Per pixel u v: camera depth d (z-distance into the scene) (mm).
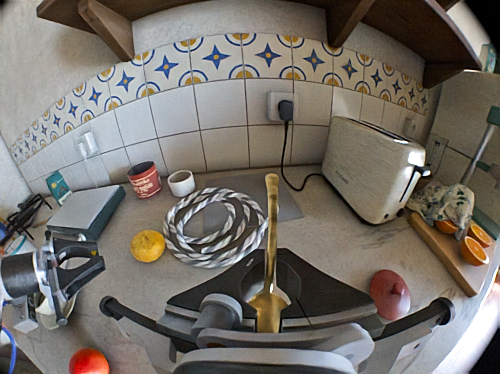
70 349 71
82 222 261
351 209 290
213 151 466
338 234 255
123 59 248
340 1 136
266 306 97
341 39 218
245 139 447
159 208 370
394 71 261
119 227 316
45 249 99
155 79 321
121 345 108
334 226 273
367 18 160
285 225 296
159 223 326
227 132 433
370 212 235
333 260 213
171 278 216
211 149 462
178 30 249
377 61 257
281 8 213
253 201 336
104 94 314
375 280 151
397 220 241
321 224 284
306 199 353
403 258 165
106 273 208
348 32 188
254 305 98
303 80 342
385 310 107
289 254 103
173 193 400
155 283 206
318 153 477
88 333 105
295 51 288
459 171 212
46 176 445
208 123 415
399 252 178
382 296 124
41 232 277
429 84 218
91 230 259
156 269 229
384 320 102
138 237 245
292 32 258
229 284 73
